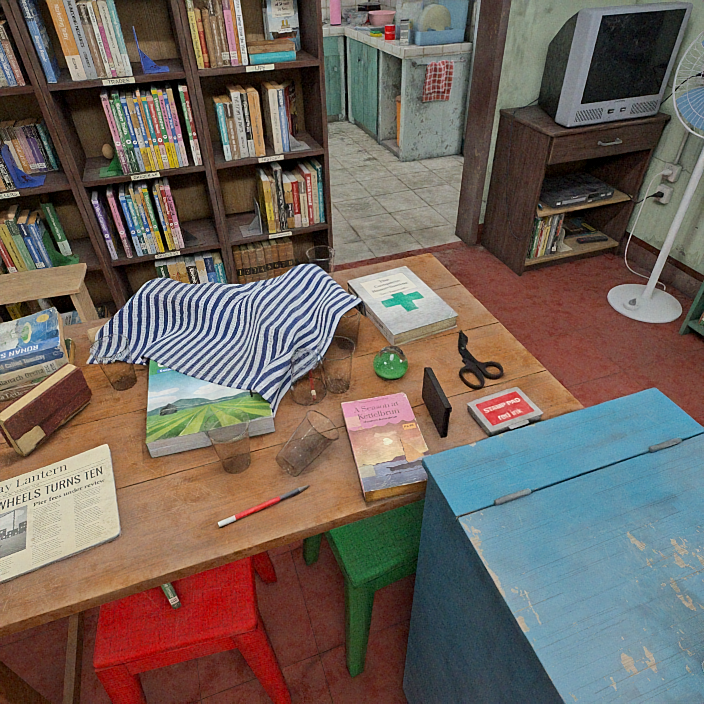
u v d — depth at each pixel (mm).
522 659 548
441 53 3679
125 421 938
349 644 1193
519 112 2469
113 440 903
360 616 1107
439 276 1307
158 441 851
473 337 1107
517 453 688
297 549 1525
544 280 2660
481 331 1123
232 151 1962
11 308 2035
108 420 941
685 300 2486
